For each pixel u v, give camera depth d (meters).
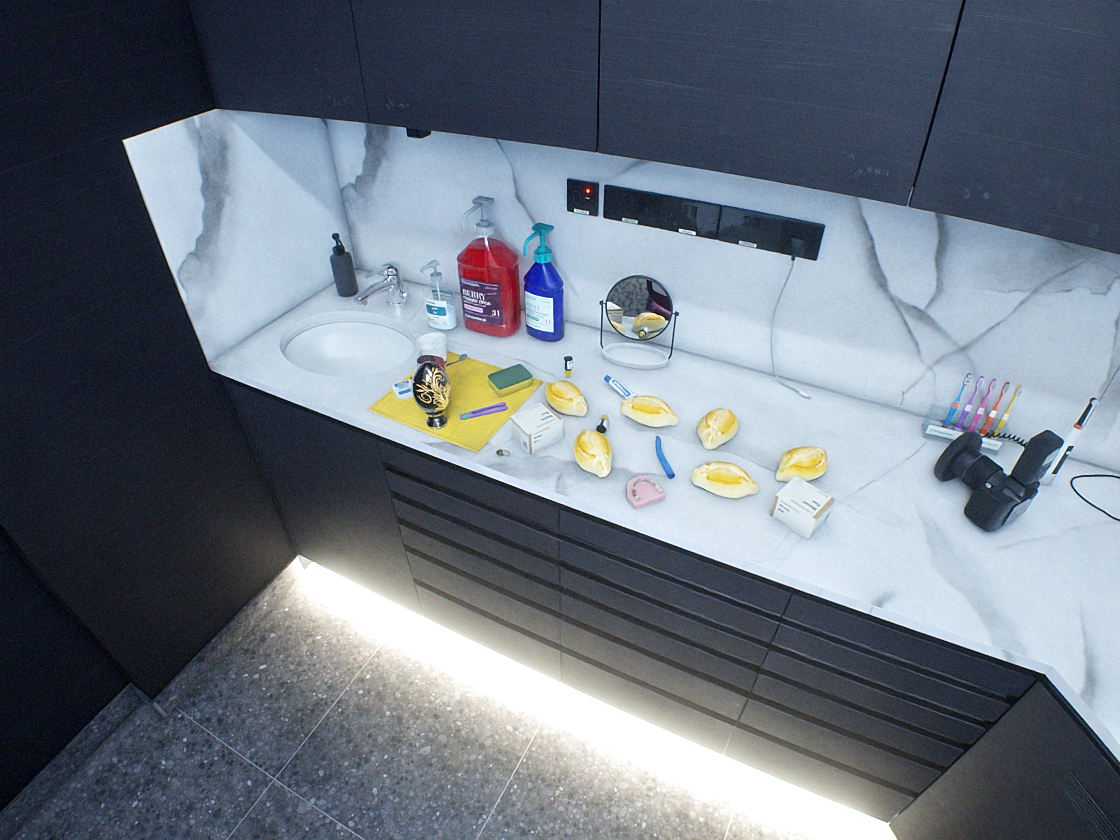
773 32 0.871
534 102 1.105
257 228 1.688
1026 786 1.062
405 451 1.502
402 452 1.510
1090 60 0.707
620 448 1.397
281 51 1.285
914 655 1.123
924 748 1.266
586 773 1.736
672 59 0.958
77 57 1.153
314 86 1.301
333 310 1.878
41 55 1.091
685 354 1.681
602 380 1.593
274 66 1.317
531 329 1.733
